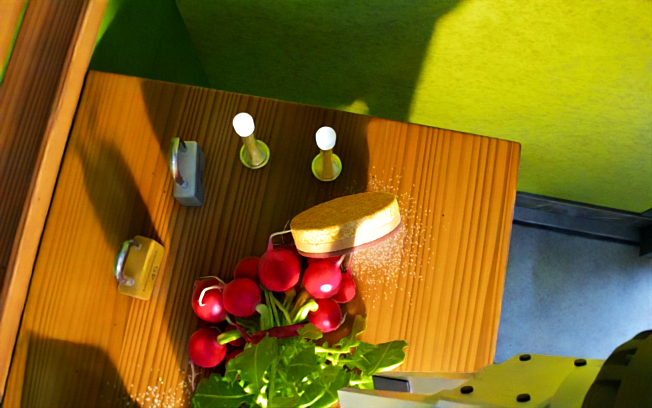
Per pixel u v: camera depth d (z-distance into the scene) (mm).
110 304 534
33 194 364
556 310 1327
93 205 552
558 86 830
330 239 470
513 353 1308
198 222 549
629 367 248
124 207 552
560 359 333
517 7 674
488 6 684
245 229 548
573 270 1344
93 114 570
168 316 533
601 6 641
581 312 1326
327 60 883
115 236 547
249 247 545
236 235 547
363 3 725
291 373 438
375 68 880
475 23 722
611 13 649
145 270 506
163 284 538
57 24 396
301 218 510
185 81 902
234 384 477
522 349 1310
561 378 307
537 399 288
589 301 1331
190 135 566
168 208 552
